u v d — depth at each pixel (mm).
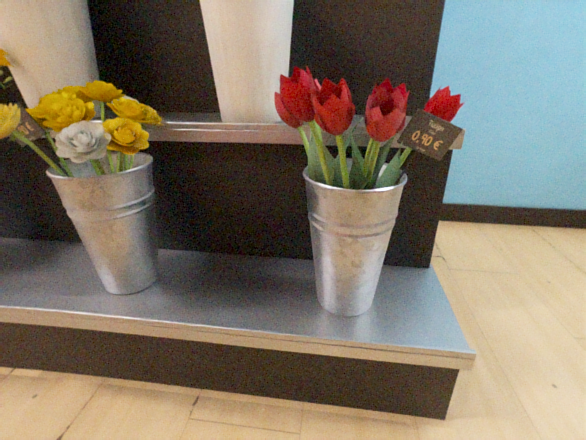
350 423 527
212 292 591
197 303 563
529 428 523
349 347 476
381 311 544
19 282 620
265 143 597
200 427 522
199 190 656
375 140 365
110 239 521
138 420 533
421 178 585
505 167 1108
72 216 505
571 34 934
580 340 689
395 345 464
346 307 521
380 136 351
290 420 531
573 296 819
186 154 627
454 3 938
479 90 1022
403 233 635
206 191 655
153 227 583
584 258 980
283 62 601
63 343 580
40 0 586
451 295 821
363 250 462
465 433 514
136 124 459
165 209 686
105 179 475
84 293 588
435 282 617
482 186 1146
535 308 777
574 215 1138
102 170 467
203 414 541
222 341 507
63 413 546
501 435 512
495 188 1143
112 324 525
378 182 495
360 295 510
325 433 512
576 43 941
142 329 520
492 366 627
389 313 540
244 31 541
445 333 498
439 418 531
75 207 490
